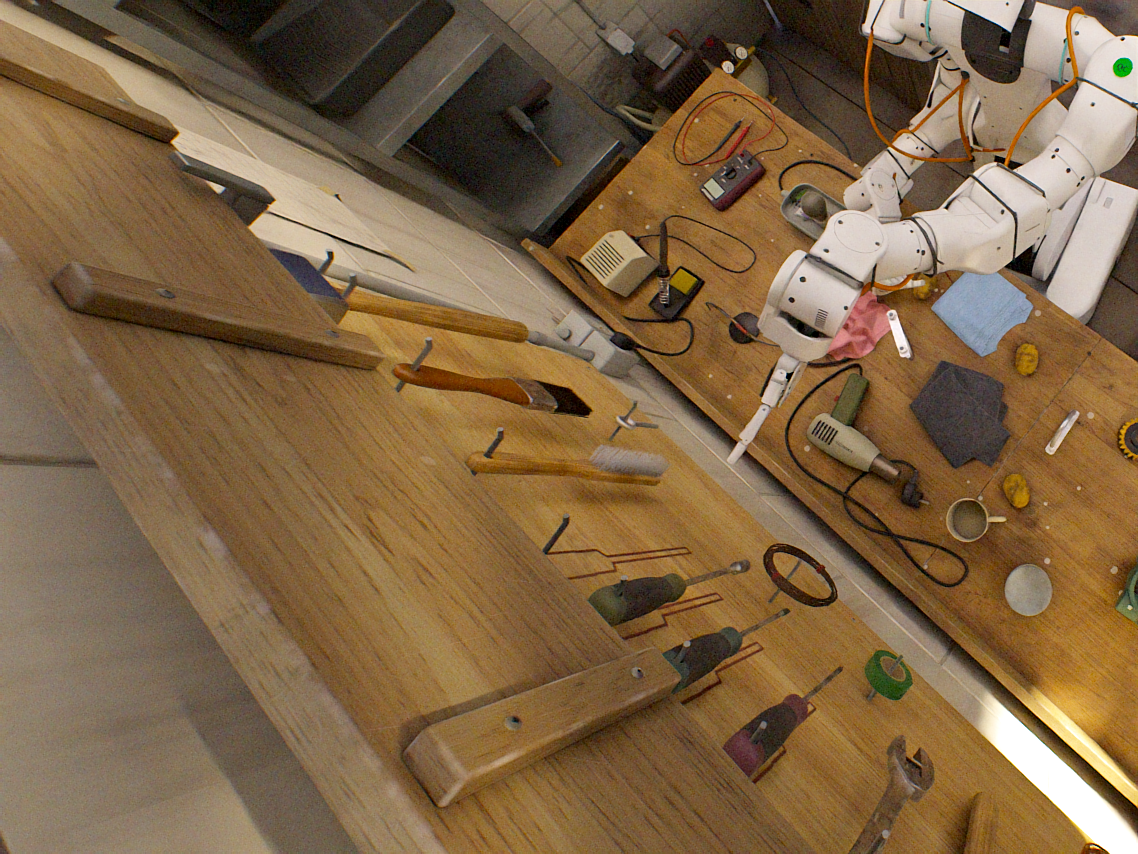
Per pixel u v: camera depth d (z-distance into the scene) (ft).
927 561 4.200
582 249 5.133
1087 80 2.935
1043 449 4.278
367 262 2.937
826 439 4.220
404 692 0.876
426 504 1.238
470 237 4.581
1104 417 4.278
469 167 5.401
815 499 4.164
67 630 0.970
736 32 8.662
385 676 0.877
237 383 1.165
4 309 1.024
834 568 3.836
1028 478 4.243
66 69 1.747
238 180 1.733
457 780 0.778
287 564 0.920
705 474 3.400
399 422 1.409
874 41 3.603
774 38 9.018
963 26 3.168
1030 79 3.310
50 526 1.077
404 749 0.810
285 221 2.703
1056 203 3.112
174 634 1.067
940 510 4.265
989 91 3.624
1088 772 3.837
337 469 1.153
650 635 1.841
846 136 8.469
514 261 4.834
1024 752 3.371
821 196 4.583
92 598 1.029
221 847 0.881
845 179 4.983
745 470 4.309
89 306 1.055
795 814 1.617
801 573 3.121
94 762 0.866
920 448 4.385
